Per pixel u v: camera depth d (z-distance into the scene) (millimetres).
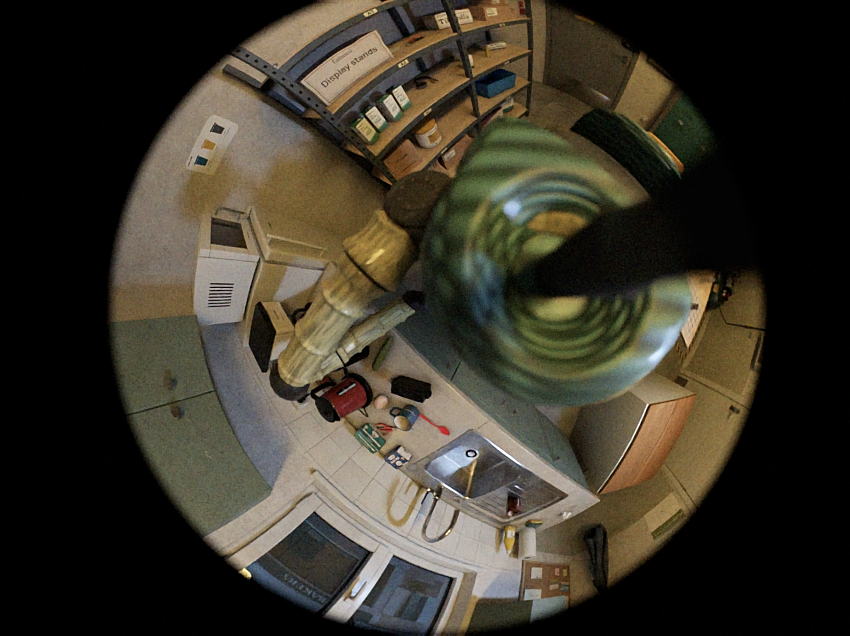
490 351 144
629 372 105
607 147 147
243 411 462
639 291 52
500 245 155
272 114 387
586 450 960
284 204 900
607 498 697
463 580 270
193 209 351
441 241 150
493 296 152
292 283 728
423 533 426
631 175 136
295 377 336
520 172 122
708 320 639
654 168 98
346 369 774
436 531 523
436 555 373
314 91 329
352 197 1333
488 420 651
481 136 134
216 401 249
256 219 573
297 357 320
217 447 168
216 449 161
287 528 226
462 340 157
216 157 302
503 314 152
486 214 137
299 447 549
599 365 116
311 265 761
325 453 616
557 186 122
